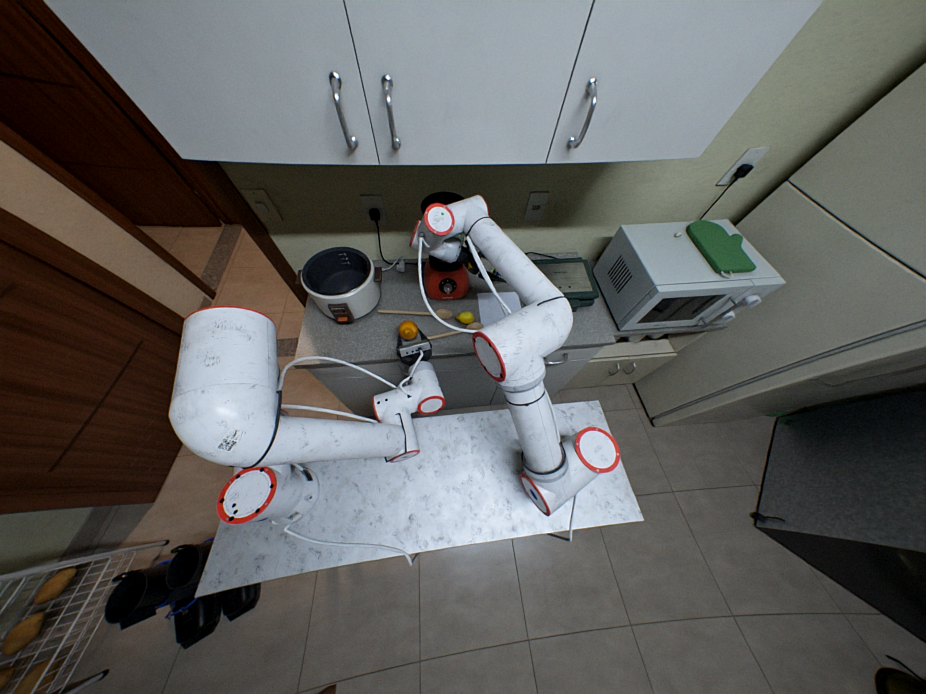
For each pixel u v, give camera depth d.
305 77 0.517
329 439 0.499
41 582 1.276
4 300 1.084
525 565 1.434
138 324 1.439
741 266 1.018
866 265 0.932
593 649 1.308
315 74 0.514
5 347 1.080
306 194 0.995
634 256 1.079
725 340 1.319
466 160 0.660
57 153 2.042
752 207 1.278
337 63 0.505
